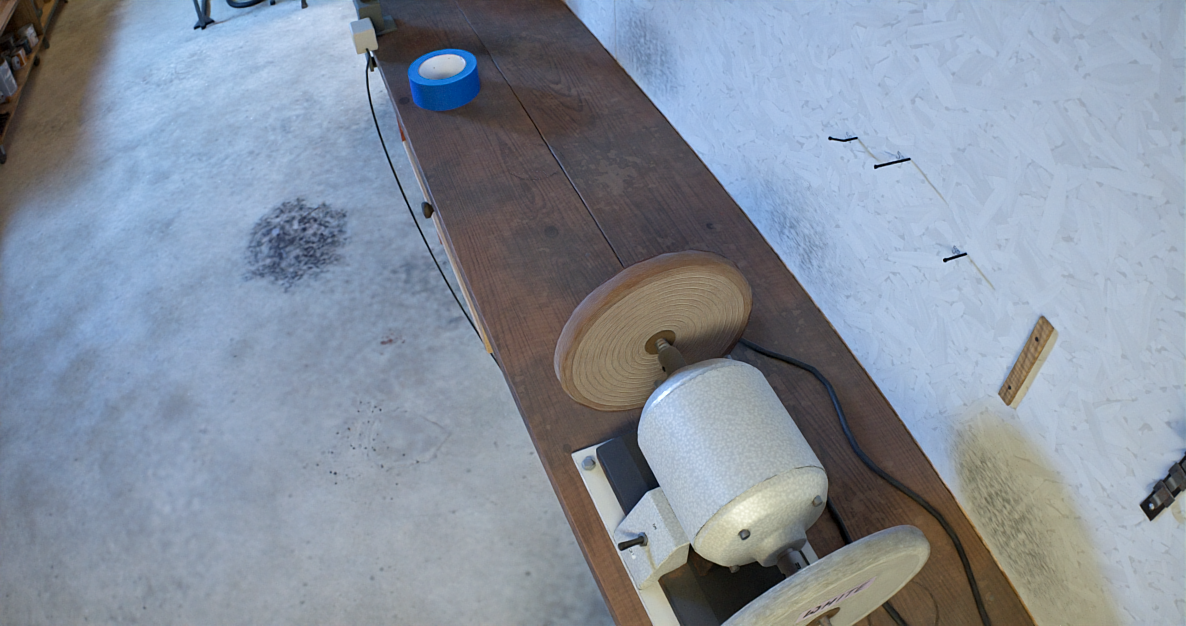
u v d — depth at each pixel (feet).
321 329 7.671
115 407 7.116
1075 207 1.701
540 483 6.520
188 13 12.775
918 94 2.153
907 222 2.429
